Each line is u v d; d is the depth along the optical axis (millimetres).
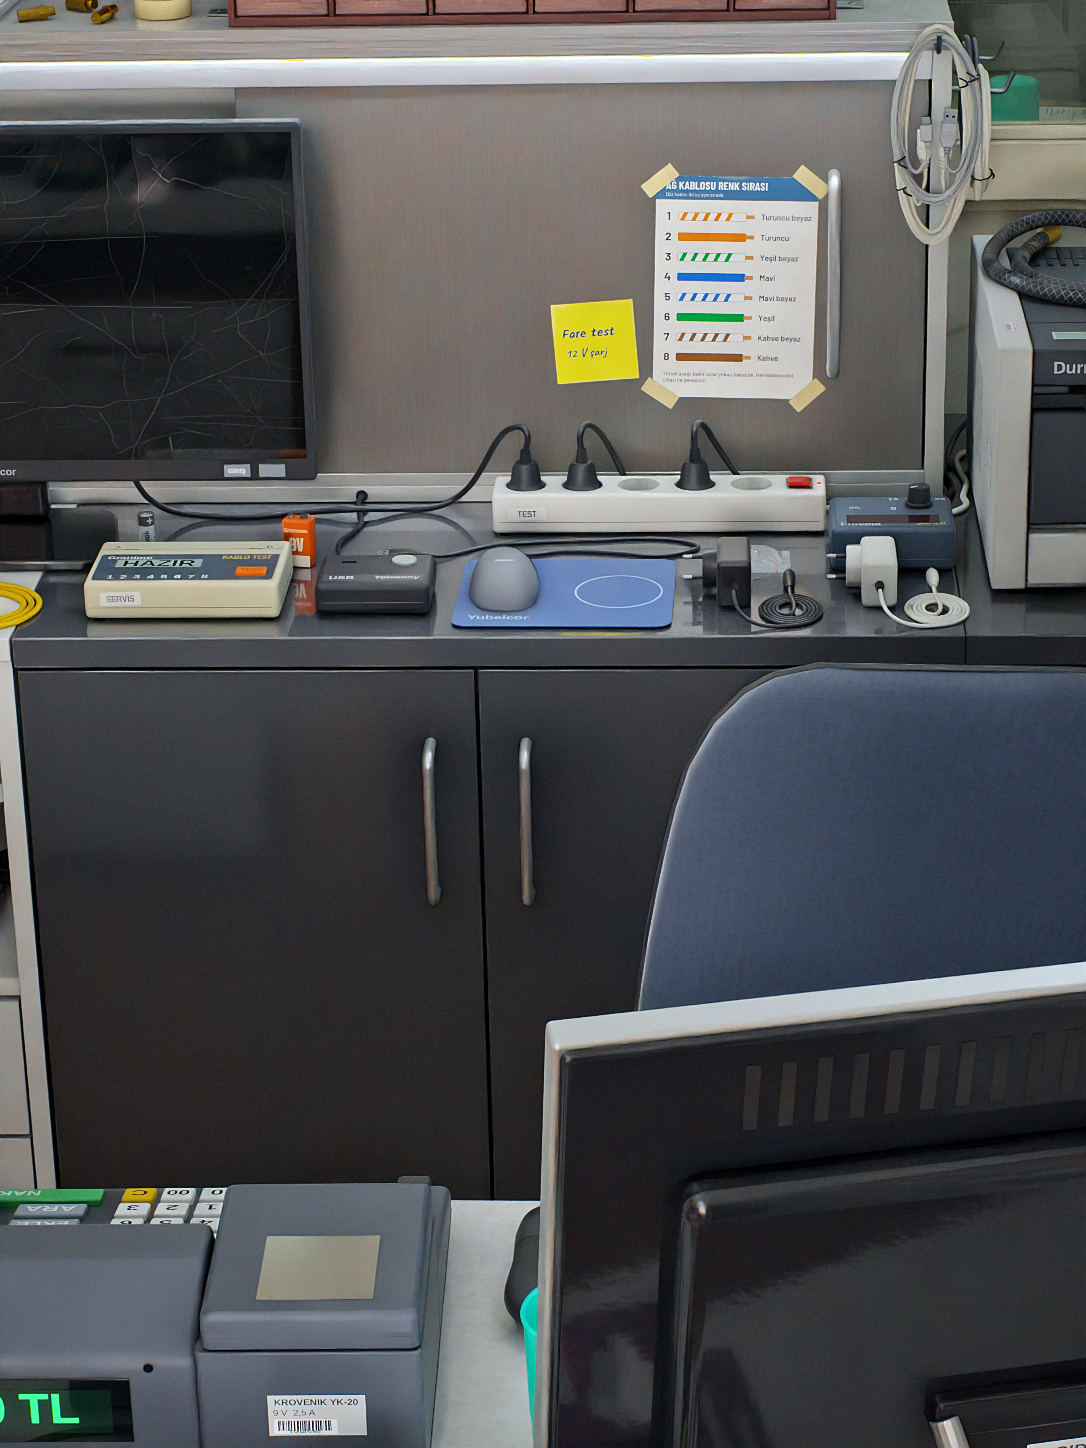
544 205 3289
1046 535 3102
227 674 3098
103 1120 3273
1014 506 3099
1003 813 2358
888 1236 1482
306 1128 3266
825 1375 1523
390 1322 1818
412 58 3225
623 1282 1498
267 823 3150
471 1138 3262
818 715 2359
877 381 3338
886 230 3283
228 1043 3236
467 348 3345
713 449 3371
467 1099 3246
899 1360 1526
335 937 3190
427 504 3394
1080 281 3243
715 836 2370
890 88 3232
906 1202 1473
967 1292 1510
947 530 3175
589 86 3245
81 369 3232
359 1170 3280
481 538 3302
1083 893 2362
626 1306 1507
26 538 3293
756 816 2367
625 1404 1541
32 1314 1850
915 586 3160
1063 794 2349
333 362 3356
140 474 3269
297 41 3224
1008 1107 1484
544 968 3192
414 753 3118
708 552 3140
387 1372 1828
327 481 3396
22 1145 3287
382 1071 3240
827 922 2386
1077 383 3058
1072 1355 1546
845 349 3328
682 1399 1517
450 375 3356
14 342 3225
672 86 3241
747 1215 1460
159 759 3132
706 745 2369
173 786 3141
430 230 3303
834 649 3058
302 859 3162
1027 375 3053
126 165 3158
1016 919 2375
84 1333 1841
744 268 3302
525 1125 3254
